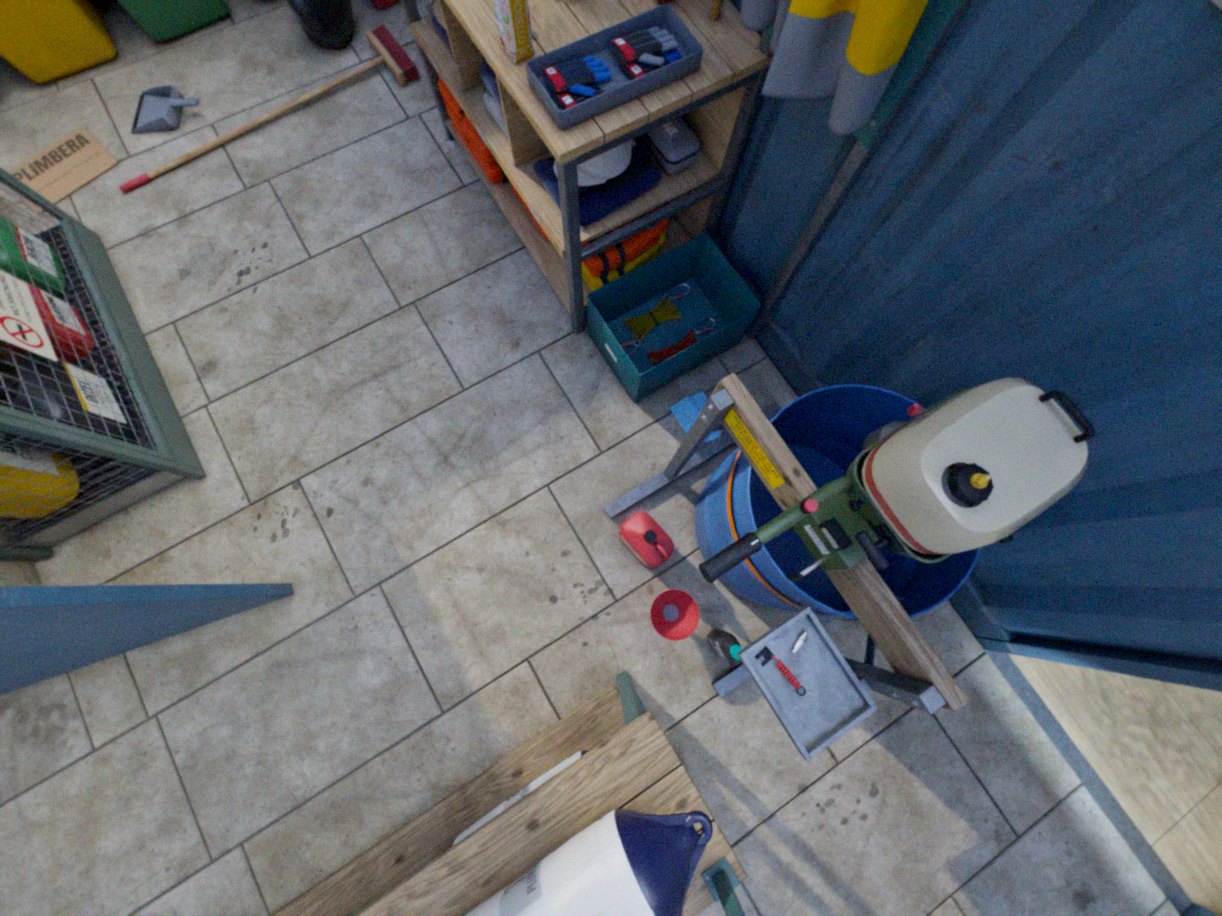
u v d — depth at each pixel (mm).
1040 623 1431
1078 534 1176
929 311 1256
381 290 1963
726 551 819
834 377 1718
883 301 1323
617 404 1884
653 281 1868
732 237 1764
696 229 1886
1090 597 1262
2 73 2145
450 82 1631
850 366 1621
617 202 1512
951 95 949
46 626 1036
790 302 1680
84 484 1624
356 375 1874
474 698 1623
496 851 974
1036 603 1418
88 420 1416
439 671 1639
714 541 1506
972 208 1003
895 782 1609
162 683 1602
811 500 834
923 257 1154
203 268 1958
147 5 2066
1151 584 1120
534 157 1570
